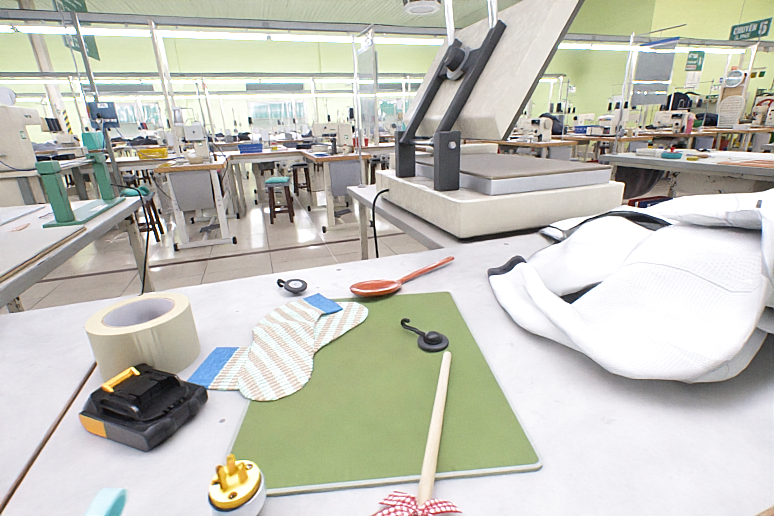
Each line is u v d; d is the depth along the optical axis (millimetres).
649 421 382
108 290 2652
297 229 4029
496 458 343
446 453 350
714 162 1858
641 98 2164
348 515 302
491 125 940
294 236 3775
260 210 5006
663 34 9486
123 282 2782
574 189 1041
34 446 380
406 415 397
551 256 724
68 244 966
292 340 529
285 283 698
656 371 397
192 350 506
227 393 445
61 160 4510
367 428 382
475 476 330
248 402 424
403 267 810
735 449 347
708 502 301
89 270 3051
